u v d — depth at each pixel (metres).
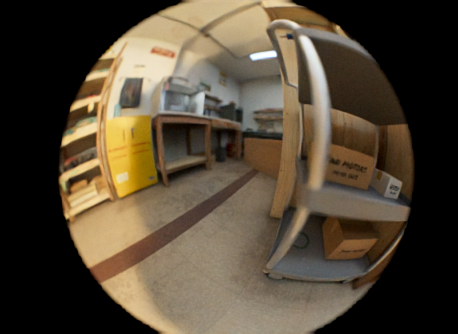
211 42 0.828
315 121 0.095
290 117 0.443
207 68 1.586
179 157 1.619
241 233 0.540
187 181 1.220
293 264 0.218
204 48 0.984
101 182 0.451
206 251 0.405
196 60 1.242
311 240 0.296
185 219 0.612
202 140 2.196
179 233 0.487
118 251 0.169
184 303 0.113
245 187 1.123
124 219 0.415
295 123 0.440
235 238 0.503
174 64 0.935
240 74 2.250
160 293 0.111
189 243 0.435
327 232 0.272
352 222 0.187
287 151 0.507
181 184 1.129
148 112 1.009
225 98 2.488
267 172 1.499
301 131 0.378
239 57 1.417
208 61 1.495
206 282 0.241
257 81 2.542
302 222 0.132
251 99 2.885
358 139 0.252
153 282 0.147
